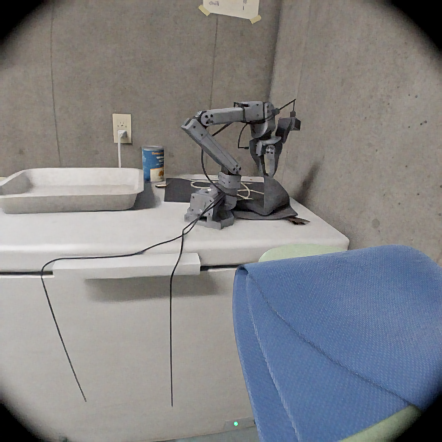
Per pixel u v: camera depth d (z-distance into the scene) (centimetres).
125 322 49.8
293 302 23.8
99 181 70.3
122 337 51.5
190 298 50.4
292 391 16.6
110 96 90.2
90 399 59.4
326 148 66.7
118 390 59.5
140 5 78.6
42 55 78.6
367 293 25.8
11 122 85.7
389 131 46.4
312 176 73.6
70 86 85.6
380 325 21.8
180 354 57.4
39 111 86.7
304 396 16.2
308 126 74.8
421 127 39.4
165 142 101.9
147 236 45.7
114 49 83.5
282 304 23.7
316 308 23.3
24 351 48.2
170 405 66.9
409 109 41.4
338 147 61.9
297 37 77.6
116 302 47.2
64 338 48.6
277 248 37.6
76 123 91.6
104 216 52.0
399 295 25.8
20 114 85.4
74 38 78.8
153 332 52.5
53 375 53.0
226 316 54.8
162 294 48.5
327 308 23.4
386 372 16.6
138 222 50.8
